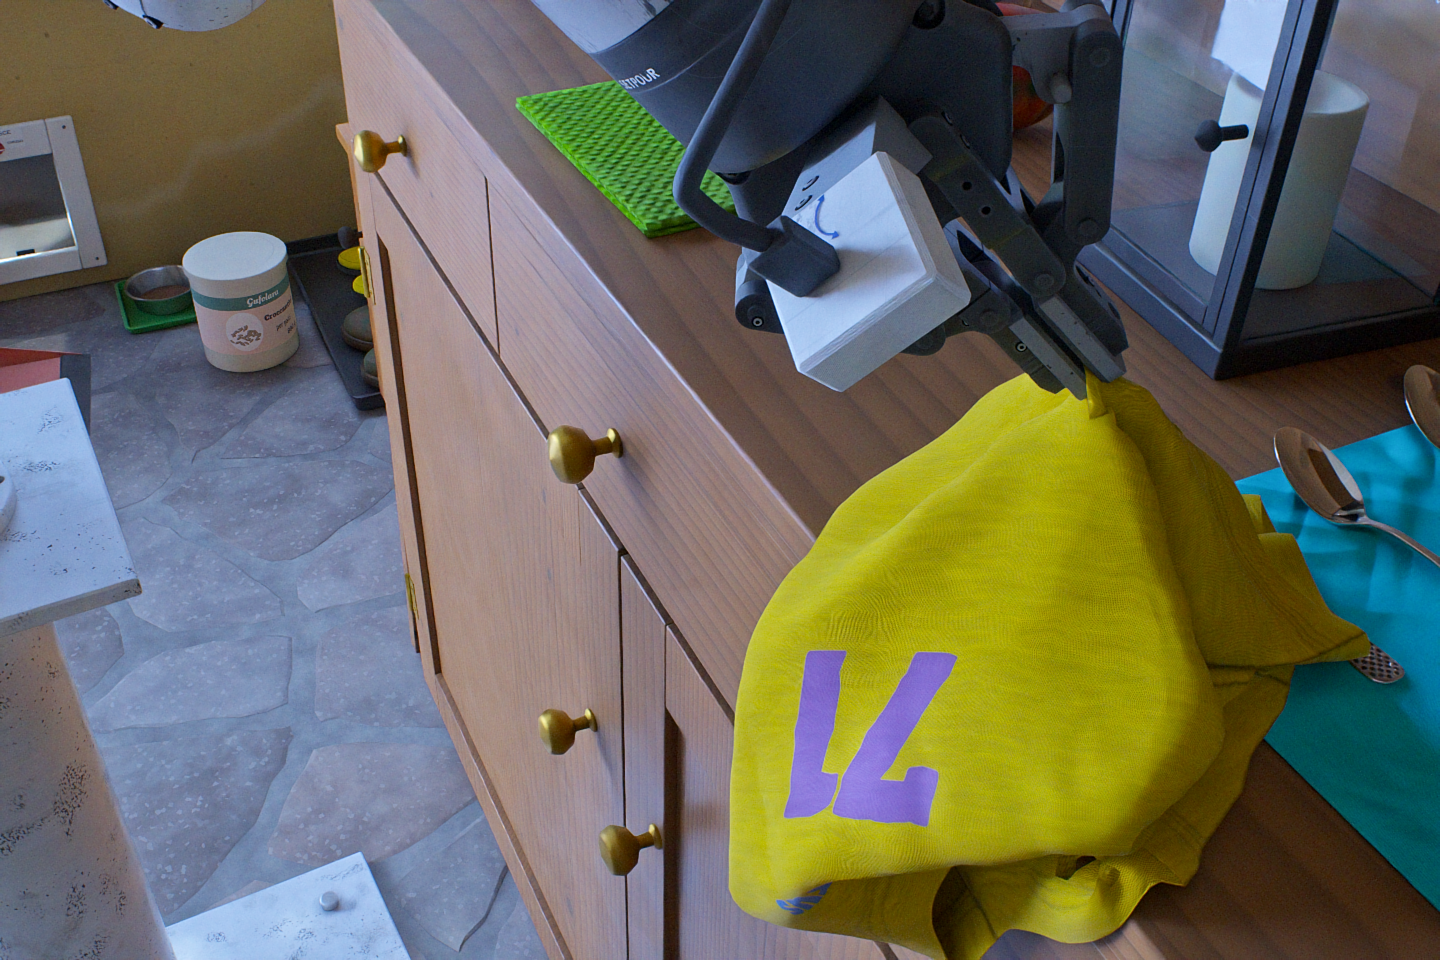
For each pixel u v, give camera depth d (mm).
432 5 945
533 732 1128
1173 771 376
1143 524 399
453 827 1512
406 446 1312
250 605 1780
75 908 893
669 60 315
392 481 1995
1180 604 396
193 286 2139
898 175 286
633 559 736
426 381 1173
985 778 394
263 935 1378
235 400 2146
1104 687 394
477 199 846
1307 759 422
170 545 1869
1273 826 403
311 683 1676
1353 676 451
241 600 1787
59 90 2217
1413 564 497
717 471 596
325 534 1897
